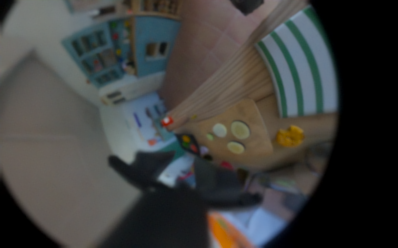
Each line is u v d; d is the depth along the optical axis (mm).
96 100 2105
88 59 858
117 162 53
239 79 125
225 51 540
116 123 2509
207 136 302
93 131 1550
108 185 680
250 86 98
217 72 189
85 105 1582
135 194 1059
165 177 1924
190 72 1290
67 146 439
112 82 1625
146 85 2244
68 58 489
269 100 51
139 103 3028
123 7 410
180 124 428
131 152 2190
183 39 1005
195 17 535
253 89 91
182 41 1052
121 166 52
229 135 185
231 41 396
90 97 1776
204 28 571
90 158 844
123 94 2007
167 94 2614
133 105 2943
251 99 99
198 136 417
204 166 53
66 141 467
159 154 67
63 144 374
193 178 1274
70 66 629
